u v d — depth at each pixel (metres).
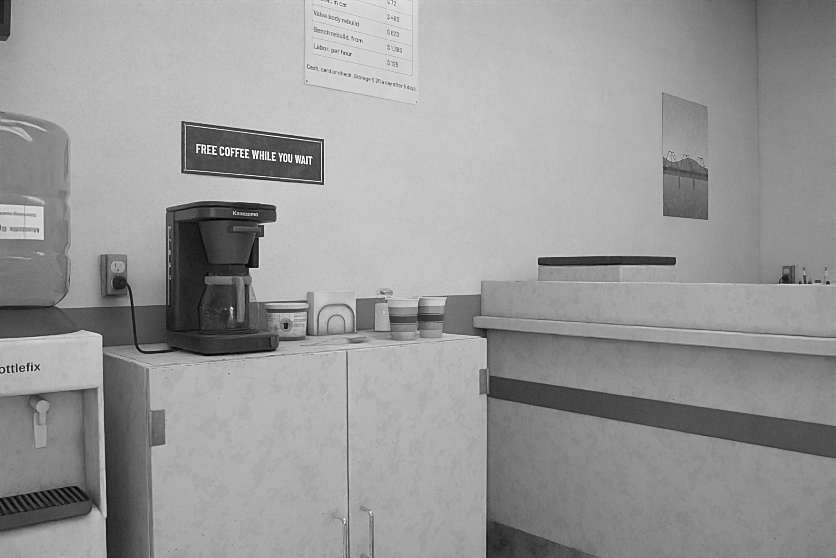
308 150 2.129
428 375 1.853
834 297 1.679
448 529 1.906
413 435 1.822
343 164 2.214
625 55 3.197
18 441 1.310
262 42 2.027
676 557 2.042
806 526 1.759
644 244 3.307
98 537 1.302
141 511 1.434
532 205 2.790
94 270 1.738
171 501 1.413
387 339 1.939
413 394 1.821
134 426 1.453
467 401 1.945
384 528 1.765
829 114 3.783
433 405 1.865
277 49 2.059
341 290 2.215
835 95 3.756
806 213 3.892
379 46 2.295
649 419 2.106
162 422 1.399
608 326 2.137
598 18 3.063
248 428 1.523
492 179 2.643
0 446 1.290
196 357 1.538
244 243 1.642
